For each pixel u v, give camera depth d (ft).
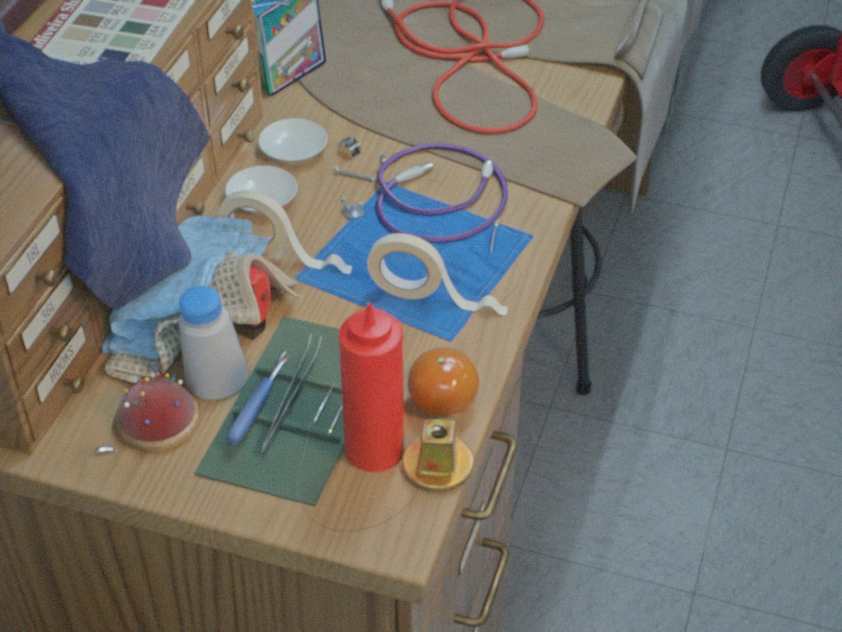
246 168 5.343
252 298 4.498
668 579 7.159
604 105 5.634
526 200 5.209
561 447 7.785
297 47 5.642
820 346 8.346
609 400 8.036
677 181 9.456
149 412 4.295
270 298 4.832
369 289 4.860
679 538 7.342
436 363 4.356
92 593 4.715
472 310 4.783
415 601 4.061
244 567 4.303
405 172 5.263
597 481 7.614
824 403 8.021
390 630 4.331
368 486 4.244
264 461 4.301
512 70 5.808
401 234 4.675
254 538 4.111
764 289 8.699
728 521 7.422
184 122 4.699
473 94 5.665
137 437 4.318
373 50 5.887
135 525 4.261
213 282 4.549
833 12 10.949
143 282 4.469
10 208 4.063
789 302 8.616
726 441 7.817
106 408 4.469
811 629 6.947
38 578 4.763
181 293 4.518
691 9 6.986
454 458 4.226
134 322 4.599
